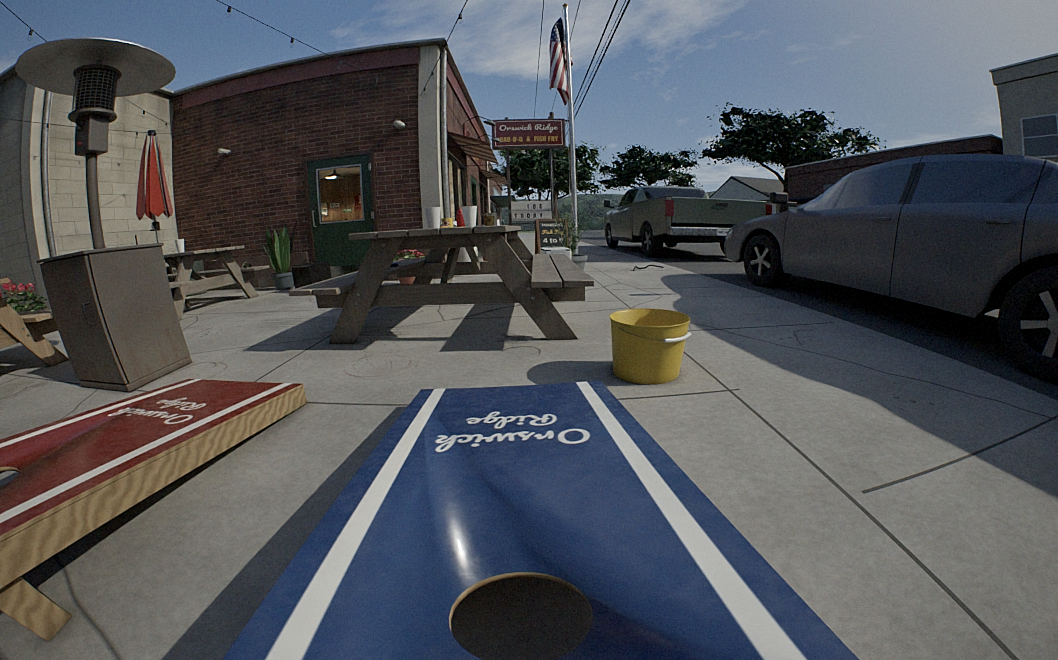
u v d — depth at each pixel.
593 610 0.302
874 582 0.415
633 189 8.710
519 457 0.717
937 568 0.393
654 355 1.376
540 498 0.558
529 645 0.397
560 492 0.575
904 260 1.854
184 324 2.499
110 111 1.009
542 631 0.426
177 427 0.733
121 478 0.461
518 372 1.591
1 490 0.268
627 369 1.443
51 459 0.427
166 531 0.523
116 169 3.035
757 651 0.211
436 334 2.191
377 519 0.481
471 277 4.744
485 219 2.777
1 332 1.056
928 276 1.685
